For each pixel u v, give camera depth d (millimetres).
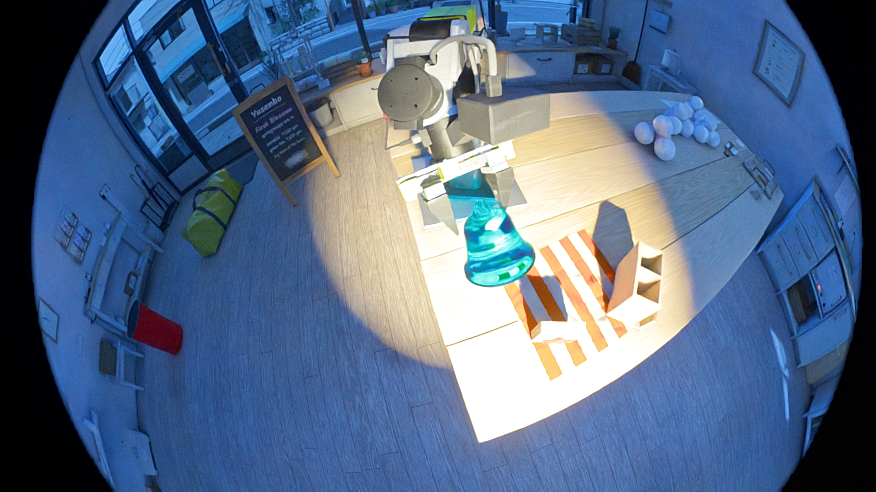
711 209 465
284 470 753
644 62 1859
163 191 1972
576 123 686
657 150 559
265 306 1268
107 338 677
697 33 978
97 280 633
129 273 1200
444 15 243
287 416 923
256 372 1049
